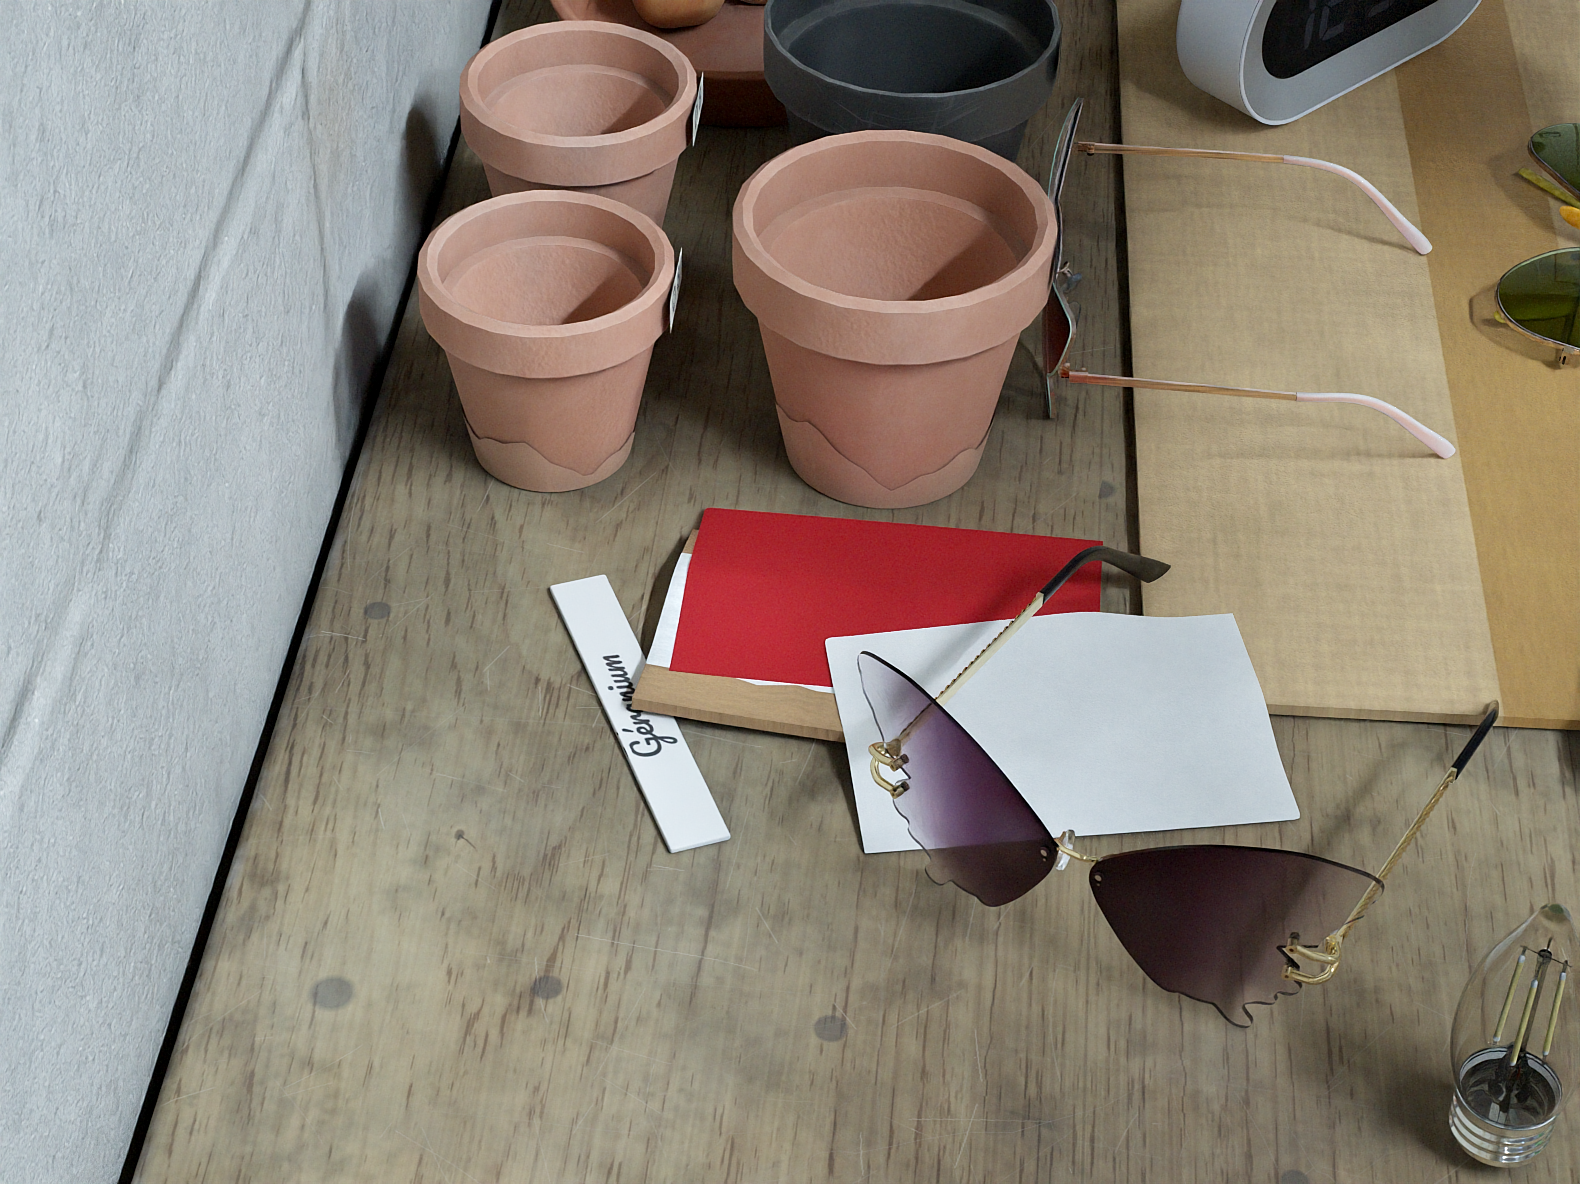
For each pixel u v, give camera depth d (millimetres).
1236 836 898
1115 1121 818
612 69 1094
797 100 1046
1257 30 1129
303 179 939
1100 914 874
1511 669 946
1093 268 1110
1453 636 957
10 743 694
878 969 857
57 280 698
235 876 880
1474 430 1034
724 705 924
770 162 990
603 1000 847
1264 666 945
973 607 956
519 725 927
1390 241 1116
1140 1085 827
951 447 992
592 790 907
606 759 917
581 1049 833
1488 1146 795
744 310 1087
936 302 936
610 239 1011
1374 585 974
